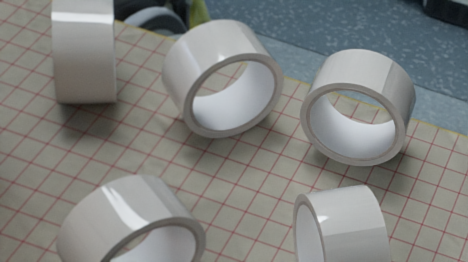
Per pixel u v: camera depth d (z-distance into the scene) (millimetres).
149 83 938
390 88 859
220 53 843
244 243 822
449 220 881
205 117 898
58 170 842
